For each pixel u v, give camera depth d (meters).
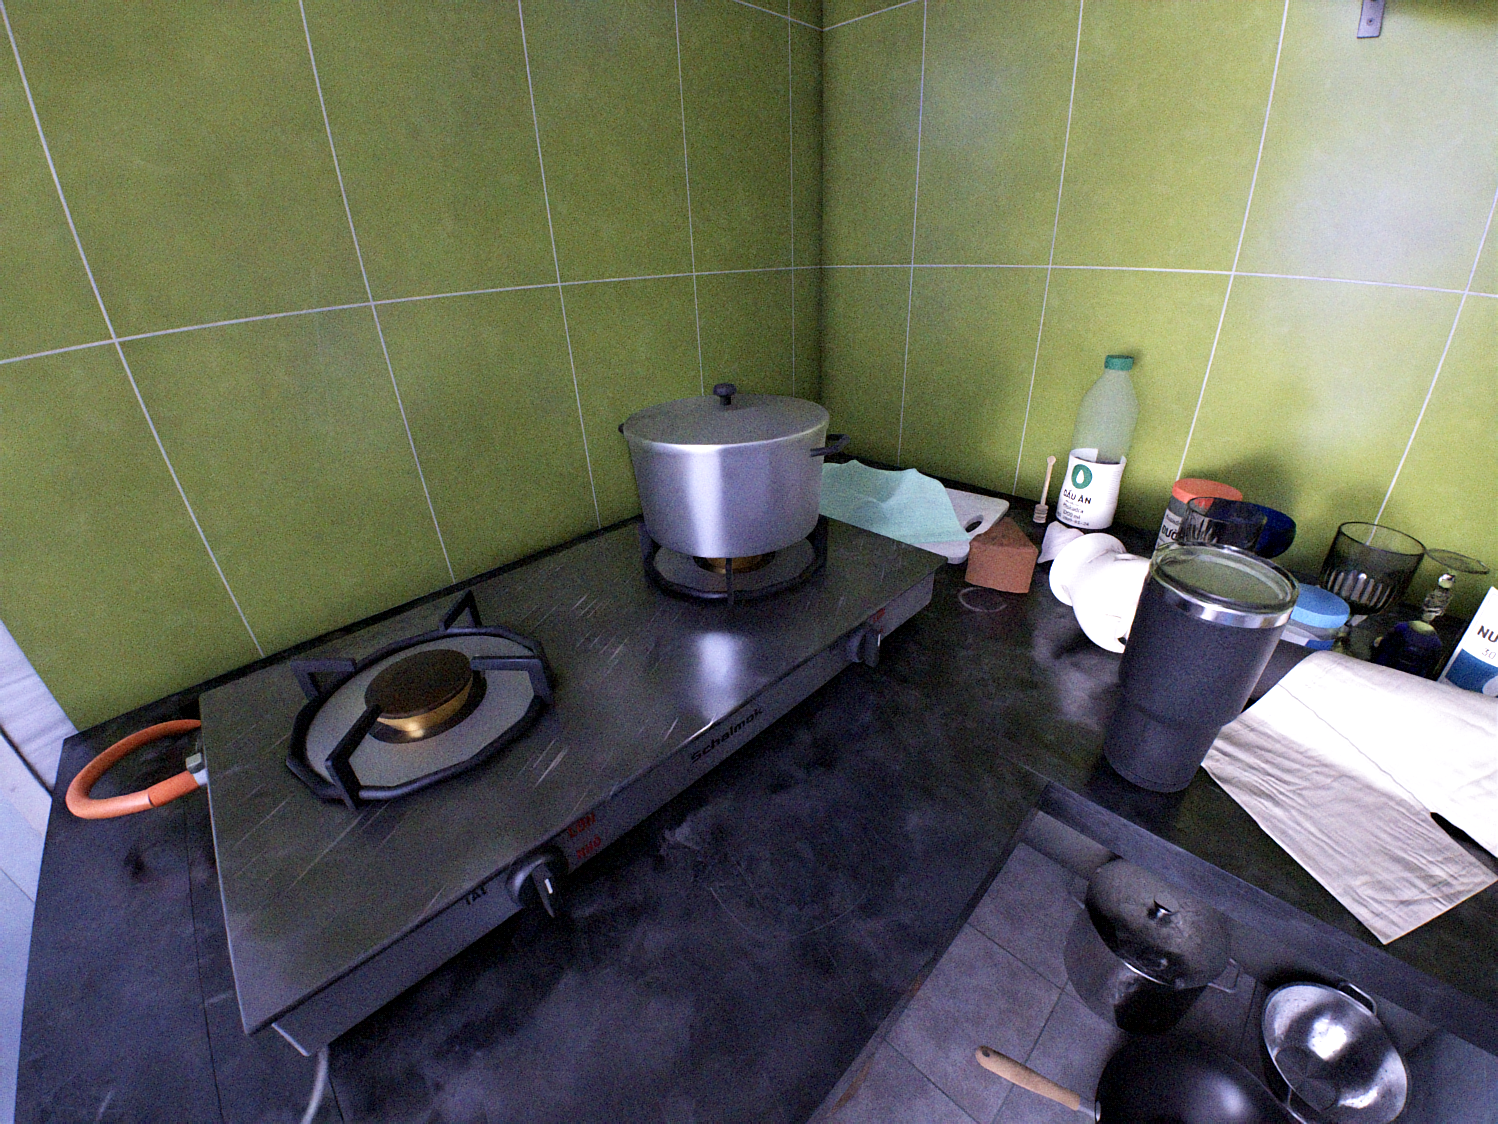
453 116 0.638
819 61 0.982
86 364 0.484
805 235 1.095
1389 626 0.632
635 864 0.427
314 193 0.572
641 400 0.955
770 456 0.534
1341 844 0.394
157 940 0.364
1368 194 0.572
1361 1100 0.756
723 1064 0.310
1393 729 0.433
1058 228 0.830
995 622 0.688
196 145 0.490
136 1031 0.309
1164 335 0.782
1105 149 0.748
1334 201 0.597
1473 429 0.572
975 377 1.011
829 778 0.493
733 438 0.526
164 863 0.421
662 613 0.584
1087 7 0.694
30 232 0.426
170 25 0.443
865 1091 0.905
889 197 1.000
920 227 0.981
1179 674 0.401
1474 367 0.554
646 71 0.778
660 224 0.875
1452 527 0.615
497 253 0.726
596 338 0.863
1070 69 0.738
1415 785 0.417
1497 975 0.293
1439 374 0.581
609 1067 0.309
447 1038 0.321
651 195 0.849
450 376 0.735
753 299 1.055
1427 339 0.579
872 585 0.616
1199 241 0.712
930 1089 0.900
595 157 0.772
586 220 0.793
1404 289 0.579
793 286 1.116
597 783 0.395
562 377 0.845
